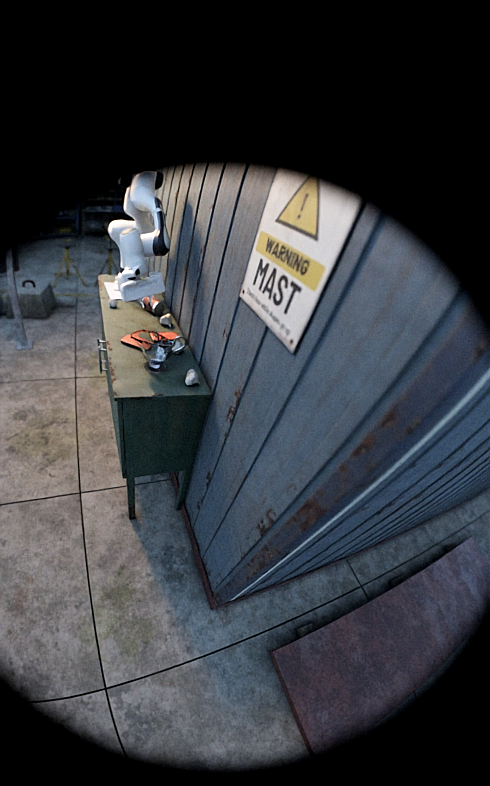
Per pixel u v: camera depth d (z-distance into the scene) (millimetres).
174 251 1342
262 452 824
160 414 1104
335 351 520
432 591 1778
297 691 1232
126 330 1259
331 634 1451
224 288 900
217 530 1285
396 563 2033
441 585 1828
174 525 1796
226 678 1322
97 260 4667
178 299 1377
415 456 541
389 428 427
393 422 418
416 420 382
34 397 2185
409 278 356
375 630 1516
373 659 1402
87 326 3067
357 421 491
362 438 494
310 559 1245
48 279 3731
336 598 1798
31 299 2782
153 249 1030
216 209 860
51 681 1114
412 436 404
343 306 482
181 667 1309
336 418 545
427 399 362
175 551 1690
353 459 504
